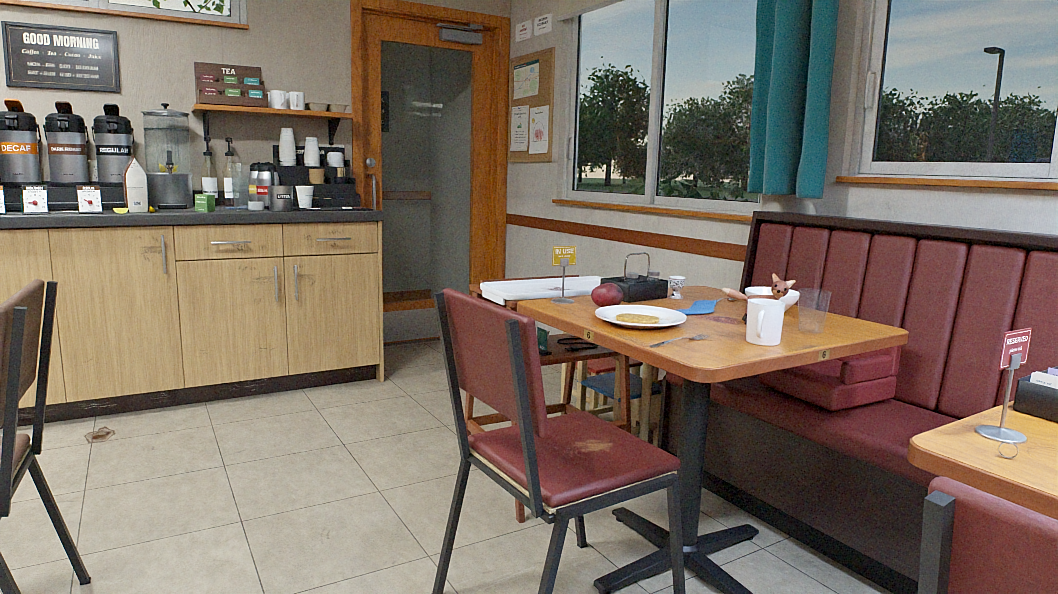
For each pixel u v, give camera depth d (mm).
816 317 1793
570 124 3814
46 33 2987
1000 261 1809
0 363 1235
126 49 3173
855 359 1903
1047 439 951
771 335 1459
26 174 2883
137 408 2970
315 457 2558
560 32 3743
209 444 2641
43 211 2631
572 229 3779
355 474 2427
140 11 3242
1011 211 1857
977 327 1854
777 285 1645
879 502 1750
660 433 2474
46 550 1860
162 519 2061
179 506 2146
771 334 1458
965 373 1876
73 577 1743
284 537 1990
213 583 1751
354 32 3711
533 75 4002
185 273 2919
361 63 3772
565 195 3893
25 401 2679
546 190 3992
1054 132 1794
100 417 2877
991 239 1817
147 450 2562
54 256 2649
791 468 1994
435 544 1983
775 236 2467
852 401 1893
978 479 849
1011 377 945
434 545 1978
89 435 2680
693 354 1381
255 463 2487
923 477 1602
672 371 1347
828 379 1919
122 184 2926
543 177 4011
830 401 1869
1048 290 1705
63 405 2813
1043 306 1714
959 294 1917
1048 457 886
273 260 3107
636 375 2806
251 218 3004
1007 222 1868
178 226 2872
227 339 3060
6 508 1290
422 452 2638
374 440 2740
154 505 2145
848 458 1824
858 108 2280
